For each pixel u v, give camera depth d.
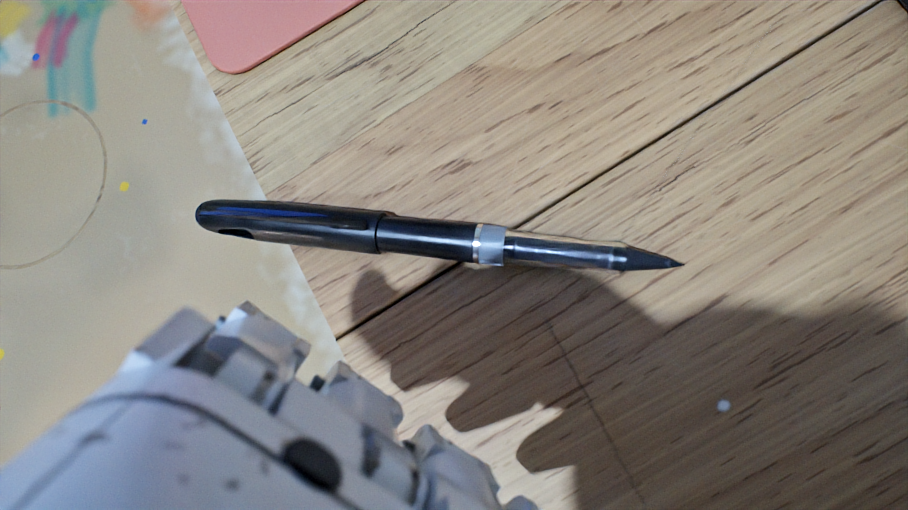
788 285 0.198
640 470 0.193
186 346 0.067
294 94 0.246
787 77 0.213
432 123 0.233
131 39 0.266
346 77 0.244
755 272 0.200
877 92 0.206
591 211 0.214
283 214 0.213
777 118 0.210
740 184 0.208
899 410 0.185
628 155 0.218
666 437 0.194
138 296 0.237
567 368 0.204
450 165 0.228
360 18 0.249
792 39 0.216
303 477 0.056
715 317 0.200
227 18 0.256
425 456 0.114
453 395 0.209
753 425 0.191
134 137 0.254
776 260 0.200
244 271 0.232
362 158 0.235
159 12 0.266
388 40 0.244
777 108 0.211
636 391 0.199
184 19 0.264
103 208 0.249
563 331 0.207
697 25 0.223
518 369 0.207
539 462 0.199
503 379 0.207
